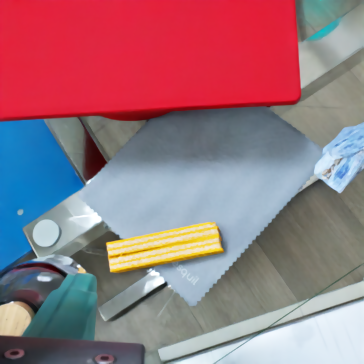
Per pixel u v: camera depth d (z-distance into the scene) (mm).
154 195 397
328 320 536
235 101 291
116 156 411
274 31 300
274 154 390
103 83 310
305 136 390
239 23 306
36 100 314
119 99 305
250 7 307
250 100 290
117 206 400
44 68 319
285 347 536
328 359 526
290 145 390
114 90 307
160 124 412
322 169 357
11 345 91
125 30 317
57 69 318
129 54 312
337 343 529
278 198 381
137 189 401
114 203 401
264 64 296
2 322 151
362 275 1051
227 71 299
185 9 314
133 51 312
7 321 152
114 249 365
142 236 364
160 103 299
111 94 307
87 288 160
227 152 397
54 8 330
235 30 305
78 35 322
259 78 294
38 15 331
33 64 322
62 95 312
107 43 317
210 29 308
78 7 328
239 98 292
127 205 399
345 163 357
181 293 374
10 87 320
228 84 296
